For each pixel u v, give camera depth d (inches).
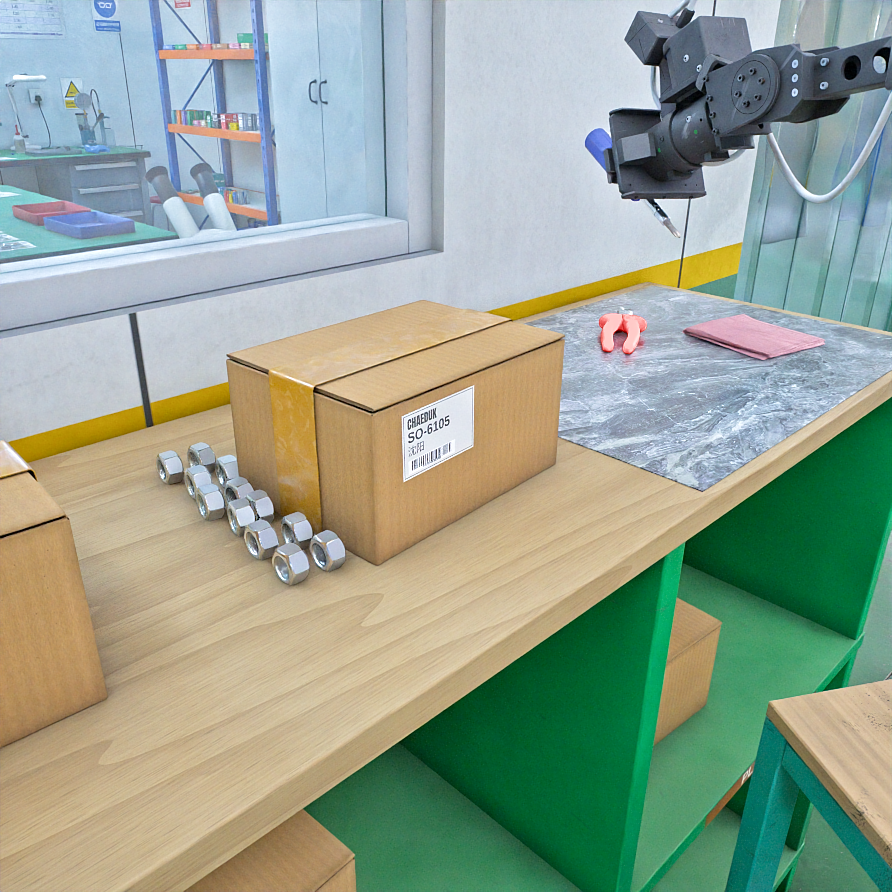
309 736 16.71
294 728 16.91
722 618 50.11
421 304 29.30
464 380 22.93
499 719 34.00
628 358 38.51
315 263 35.35
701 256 57.46
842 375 36.70
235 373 24.02
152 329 30.15
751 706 43.20
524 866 34.41
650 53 31.86
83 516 24.69
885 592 92.07
